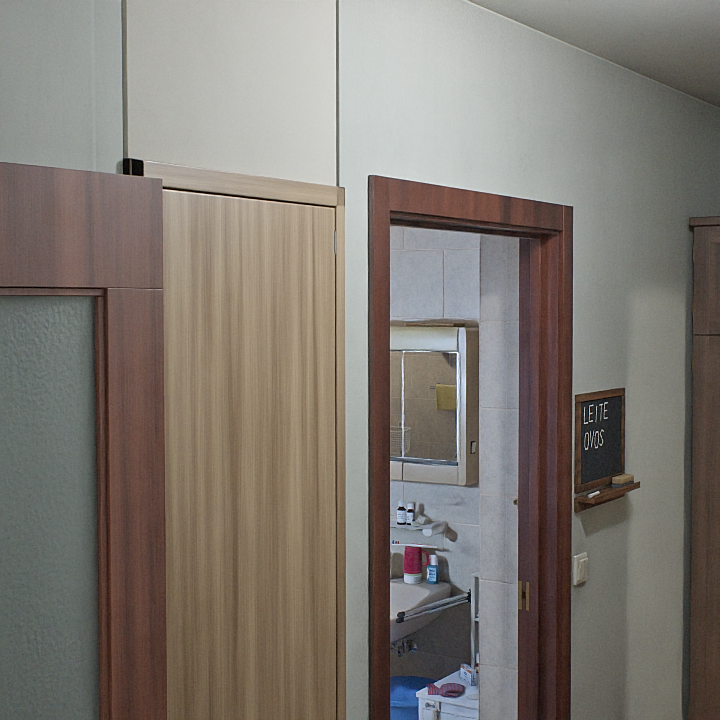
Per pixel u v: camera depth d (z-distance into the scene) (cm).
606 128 368.2
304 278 240.1
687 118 428.4
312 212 241.8
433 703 421.1
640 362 395.8
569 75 345.1
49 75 186.7
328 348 247.4
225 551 221.8
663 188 410.0
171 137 209.6
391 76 267.5
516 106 318.1
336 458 250.8
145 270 186.6
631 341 388.9
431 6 281.0
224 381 220.5
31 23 183.6
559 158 340.8
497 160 309.9
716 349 424.0
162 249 189.2
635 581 396.4
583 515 360.2
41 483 174.8
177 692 211.9
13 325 170.5
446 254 464.7
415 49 275.6
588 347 360.5
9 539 170.9
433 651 474.2
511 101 315.6
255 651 229.7
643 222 395.3
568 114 345.1
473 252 458.5
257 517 229.4
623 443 381.9
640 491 398.4
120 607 184.5
